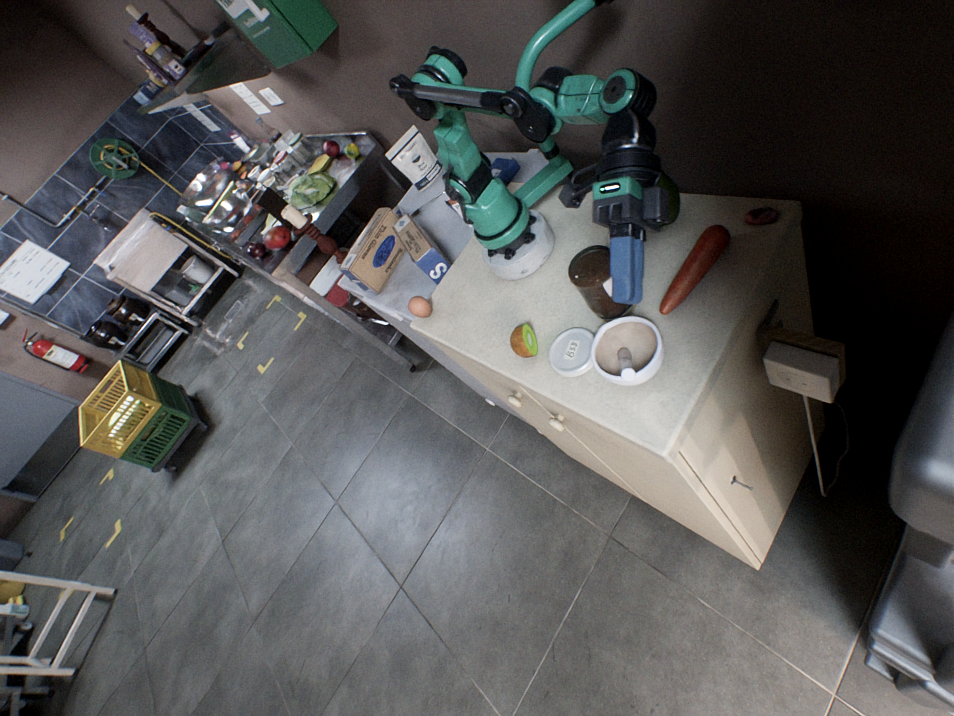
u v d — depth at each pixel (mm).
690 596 1277
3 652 2830
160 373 4376
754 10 733
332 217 1936
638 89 412
